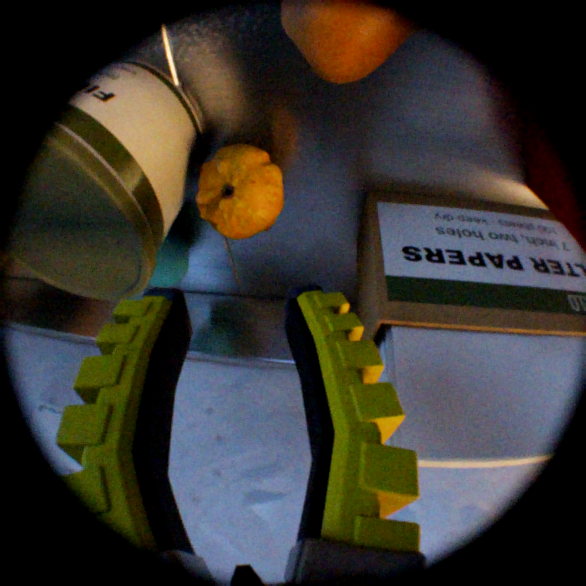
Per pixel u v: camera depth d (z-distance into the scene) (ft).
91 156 0.316
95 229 0.406
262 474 0.865
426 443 0.357
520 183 0.609
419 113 0.529
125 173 0.379
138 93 0.427
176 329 0.260
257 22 0.425
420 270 0.523
